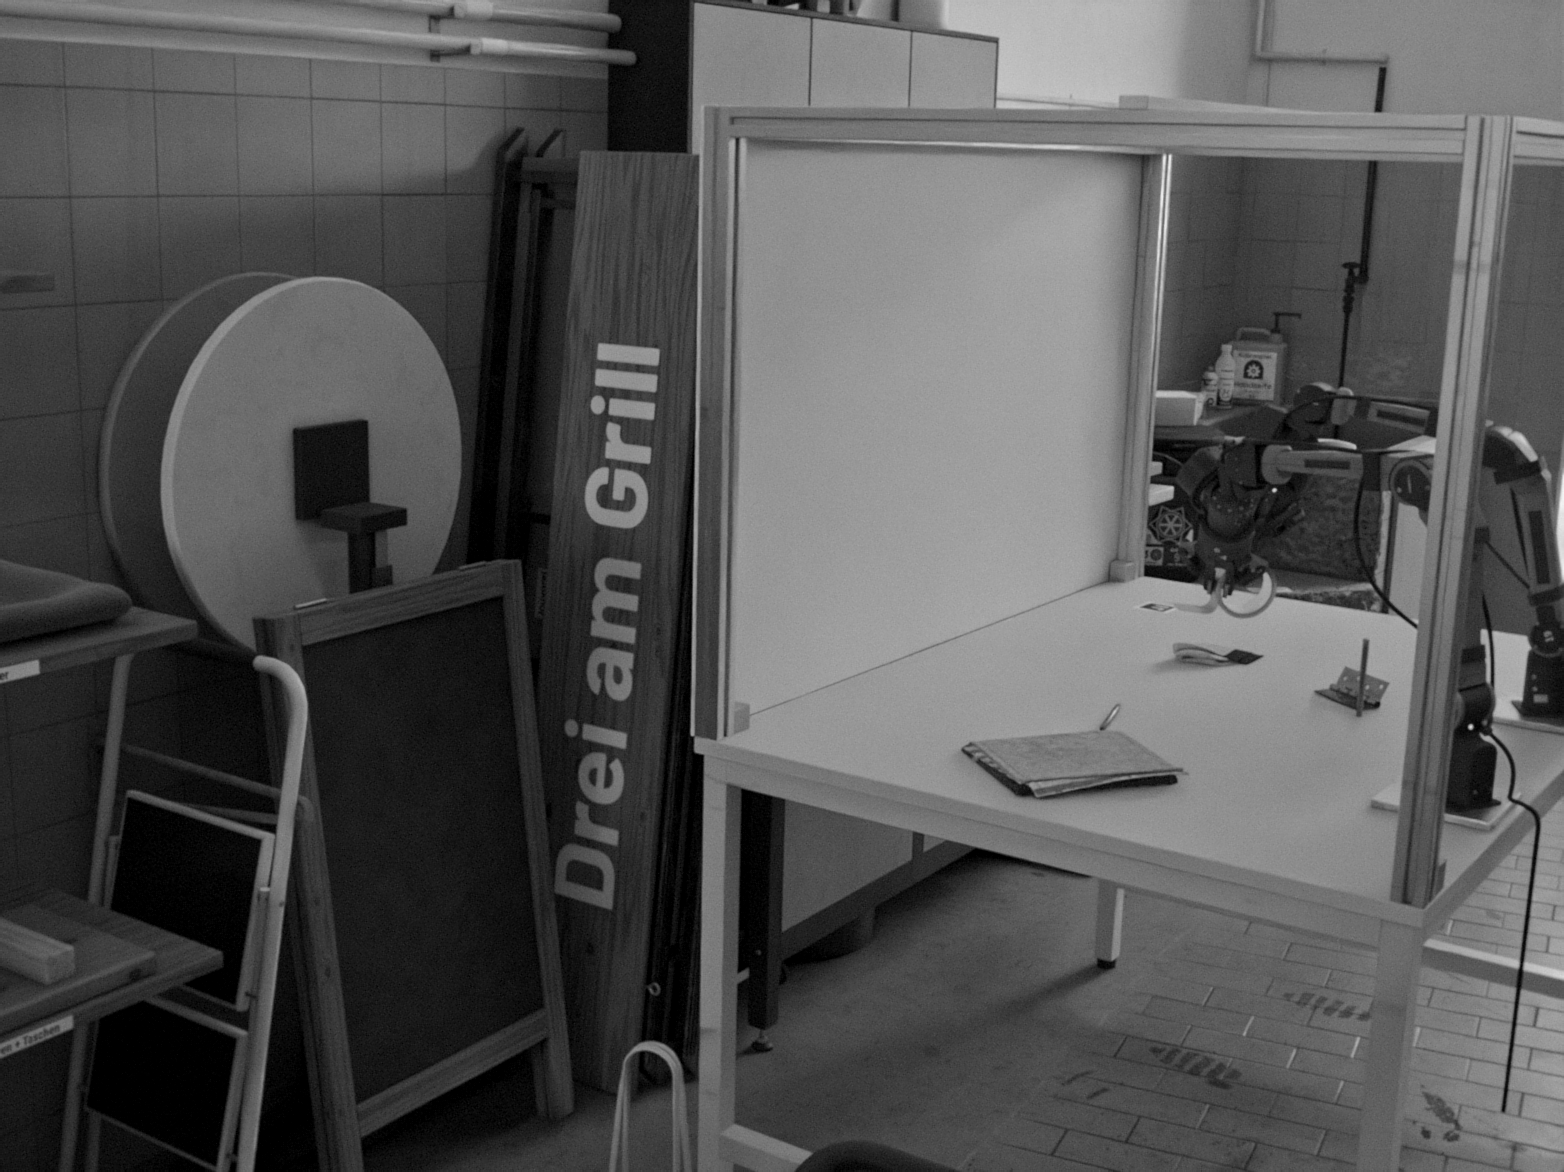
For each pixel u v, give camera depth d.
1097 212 3.444
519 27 3.414
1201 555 2.766
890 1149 1.453
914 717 2.770
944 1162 3.128
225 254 2.936
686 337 3.153
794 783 2.578
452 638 2.994
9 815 2.757
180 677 2.982
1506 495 6.063
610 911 3.302
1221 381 6.209
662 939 3.297
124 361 2.811
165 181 2.825
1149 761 2.539
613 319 3.235
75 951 2.290
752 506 2.688
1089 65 5.324
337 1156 2.812
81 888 2.881
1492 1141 3.235
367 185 3.158
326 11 3.042
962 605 3.240
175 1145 2.703
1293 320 6.354
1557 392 5.923
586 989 3.340
